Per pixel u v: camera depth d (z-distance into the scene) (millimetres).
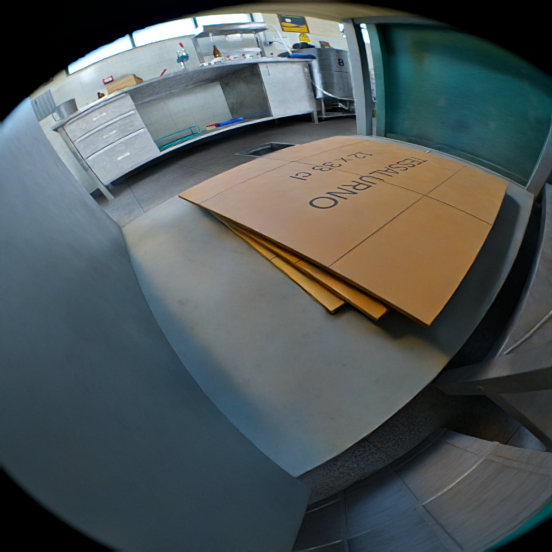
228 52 530
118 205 941
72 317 90
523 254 416
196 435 103
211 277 250
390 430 271
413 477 158
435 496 94
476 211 215
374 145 375
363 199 241
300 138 1106
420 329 186
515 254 217
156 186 959
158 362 152
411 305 159
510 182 340
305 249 203
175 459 68
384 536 58
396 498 127
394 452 246
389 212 223
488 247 228
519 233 238
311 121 1598
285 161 345
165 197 815
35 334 52
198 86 914
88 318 106
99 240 216
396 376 166
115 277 199
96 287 144
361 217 221
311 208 240
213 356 195
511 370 135
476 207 220
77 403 50
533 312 206
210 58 595
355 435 142
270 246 233
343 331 195
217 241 286
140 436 66
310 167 313
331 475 235
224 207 268
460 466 123
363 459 247
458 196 236
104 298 146
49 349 56
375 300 182
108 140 650
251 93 1010
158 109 948
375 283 174
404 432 264
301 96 1107
